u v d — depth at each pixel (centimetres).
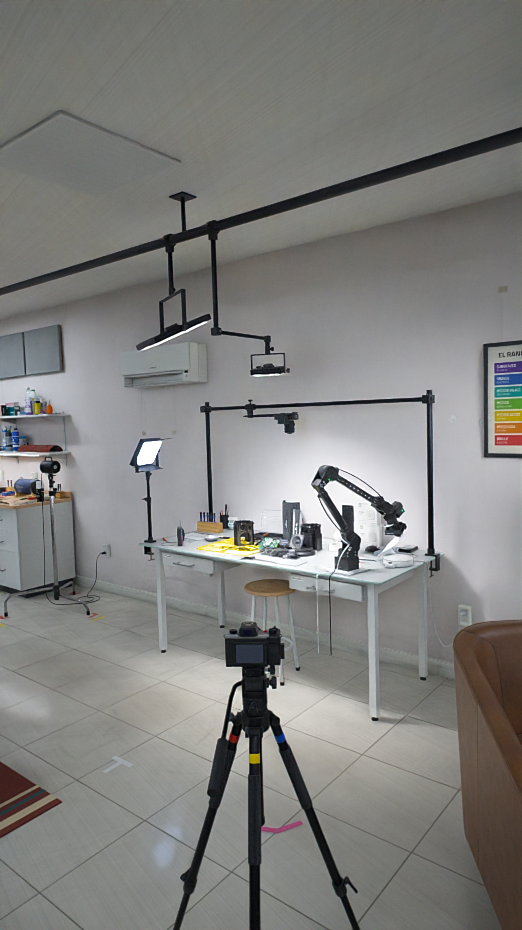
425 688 346.1
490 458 335.5
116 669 385.4
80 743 297.3
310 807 154.7
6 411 623.8
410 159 273.3
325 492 309.3
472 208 332.3
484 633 227.2
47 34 178.5
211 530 438.4
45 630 462.6
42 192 299.4
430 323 351.7
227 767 152.8
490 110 231.1
